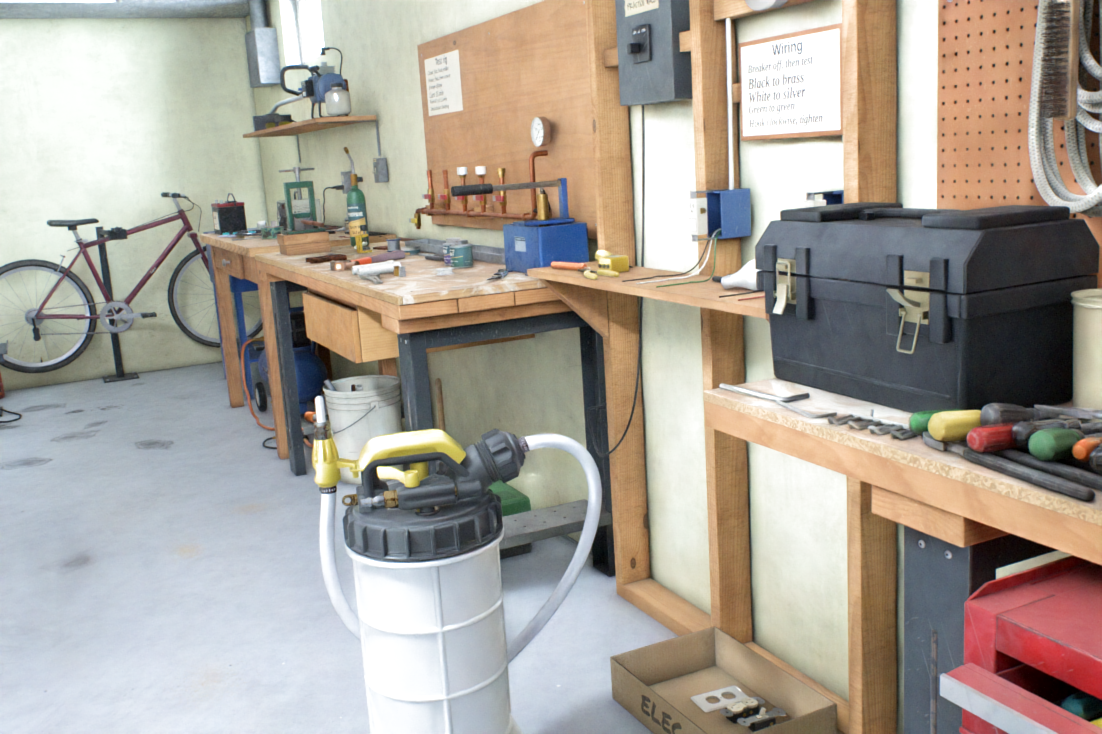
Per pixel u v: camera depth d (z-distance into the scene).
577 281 2.436
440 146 3.882
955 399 1.283
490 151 3.480
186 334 6.496
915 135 1.859
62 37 6.271
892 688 2.088
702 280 2.243
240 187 6.837
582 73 2.854
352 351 3.114
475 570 1.814
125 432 5.164
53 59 6.267
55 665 2.717
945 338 1.266
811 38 2.018
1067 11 1.363
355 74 4.768
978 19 1.676
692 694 2.368
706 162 2.278
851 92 1.851
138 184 6.568
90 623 2.962
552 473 3.444
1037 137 1.487
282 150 6.281
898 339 1.315
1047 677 1.041
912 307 1.308
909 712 1.305
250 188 6.865
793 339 1.542
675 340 2.660
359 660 2.639
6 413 5.767
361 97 4.735
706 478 2.443
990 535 1.162
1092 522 0.991
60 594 3.184
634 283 2.264
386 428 4.067
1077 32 1.375
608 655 2.584
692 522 2.708
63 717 2.451
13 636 2.908
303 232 4.050
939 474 1.156
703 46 2.234
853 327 1.422
